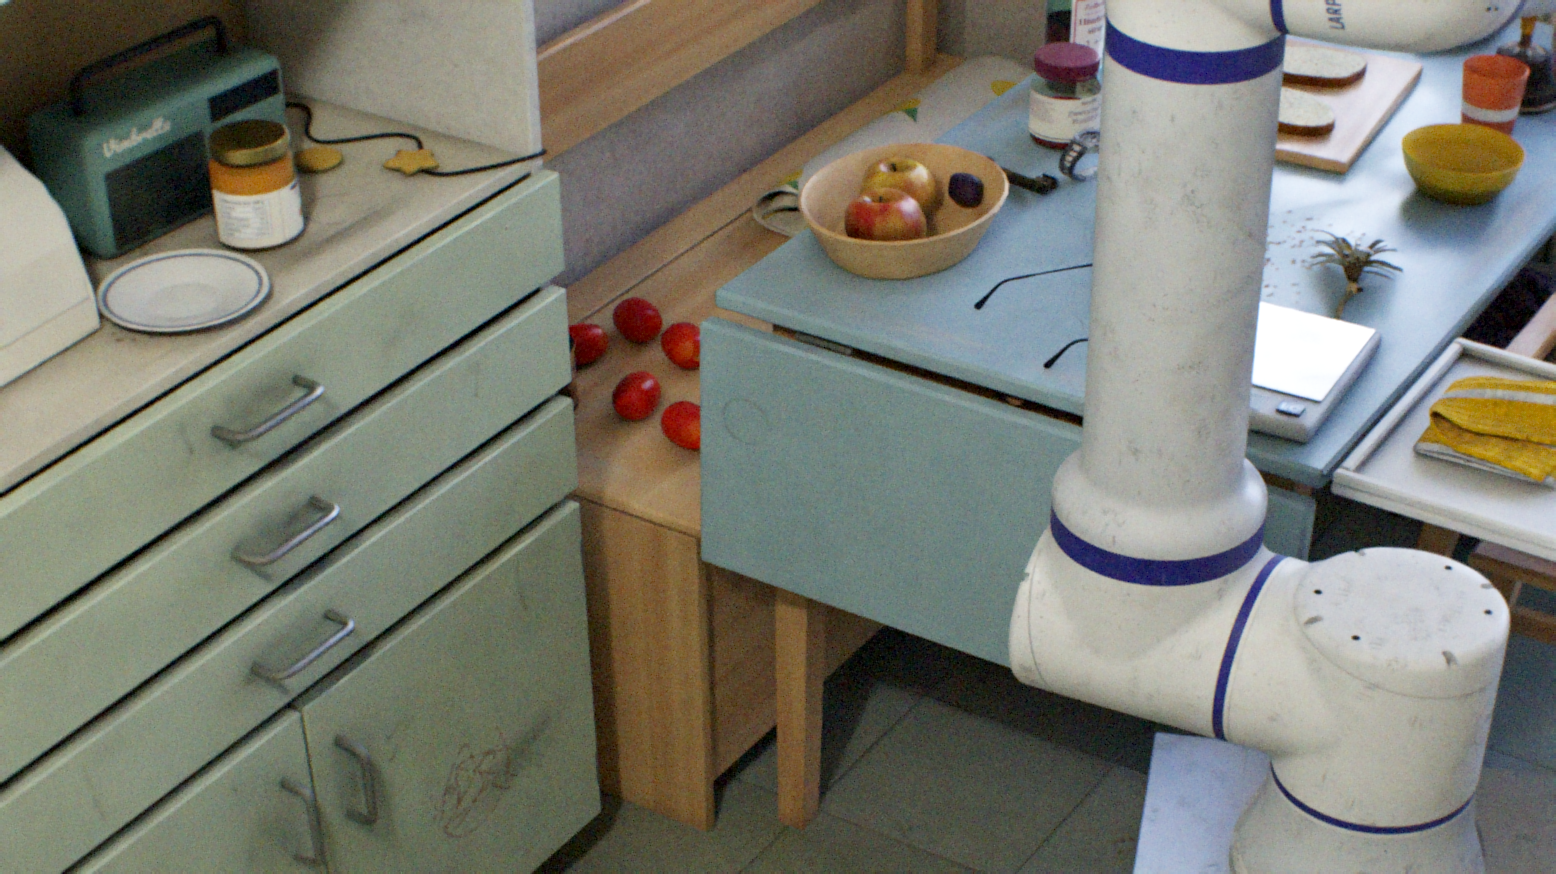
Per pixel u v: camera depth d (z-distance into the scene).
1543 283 3.102
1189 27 1.703
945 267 2.608
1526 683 3.246
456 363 2.389
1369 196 2.767
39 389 2.065
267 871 2.397
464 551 2.503
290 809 2.397
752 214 3.271
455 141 2.439
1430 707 1.929
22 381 2.075
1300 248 2.666
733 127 3.381
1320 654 1.939
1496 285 2.617
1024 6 3.756
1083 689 2.054
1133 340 1.864
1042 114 2.819
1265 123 1.769
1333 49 3.047
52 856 2.126
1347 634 1.934
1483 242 2.686
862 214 2.566
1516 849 2.150
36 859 2.110
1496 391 2.336
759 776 3.081
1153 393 1.884
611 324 3.079
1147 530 1.944
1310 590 1.979
